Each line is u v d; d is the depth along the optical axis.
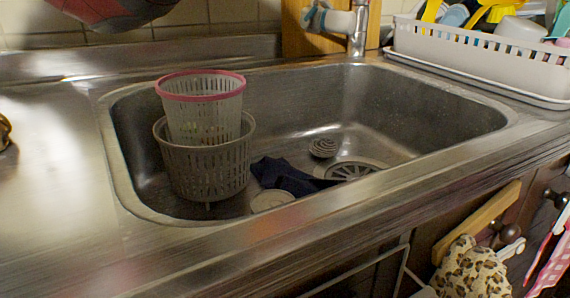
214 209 0.603
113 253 0.268
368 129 0.886
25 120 0.473
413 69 0.789
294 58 0.836
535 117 0.556
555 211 0.734
